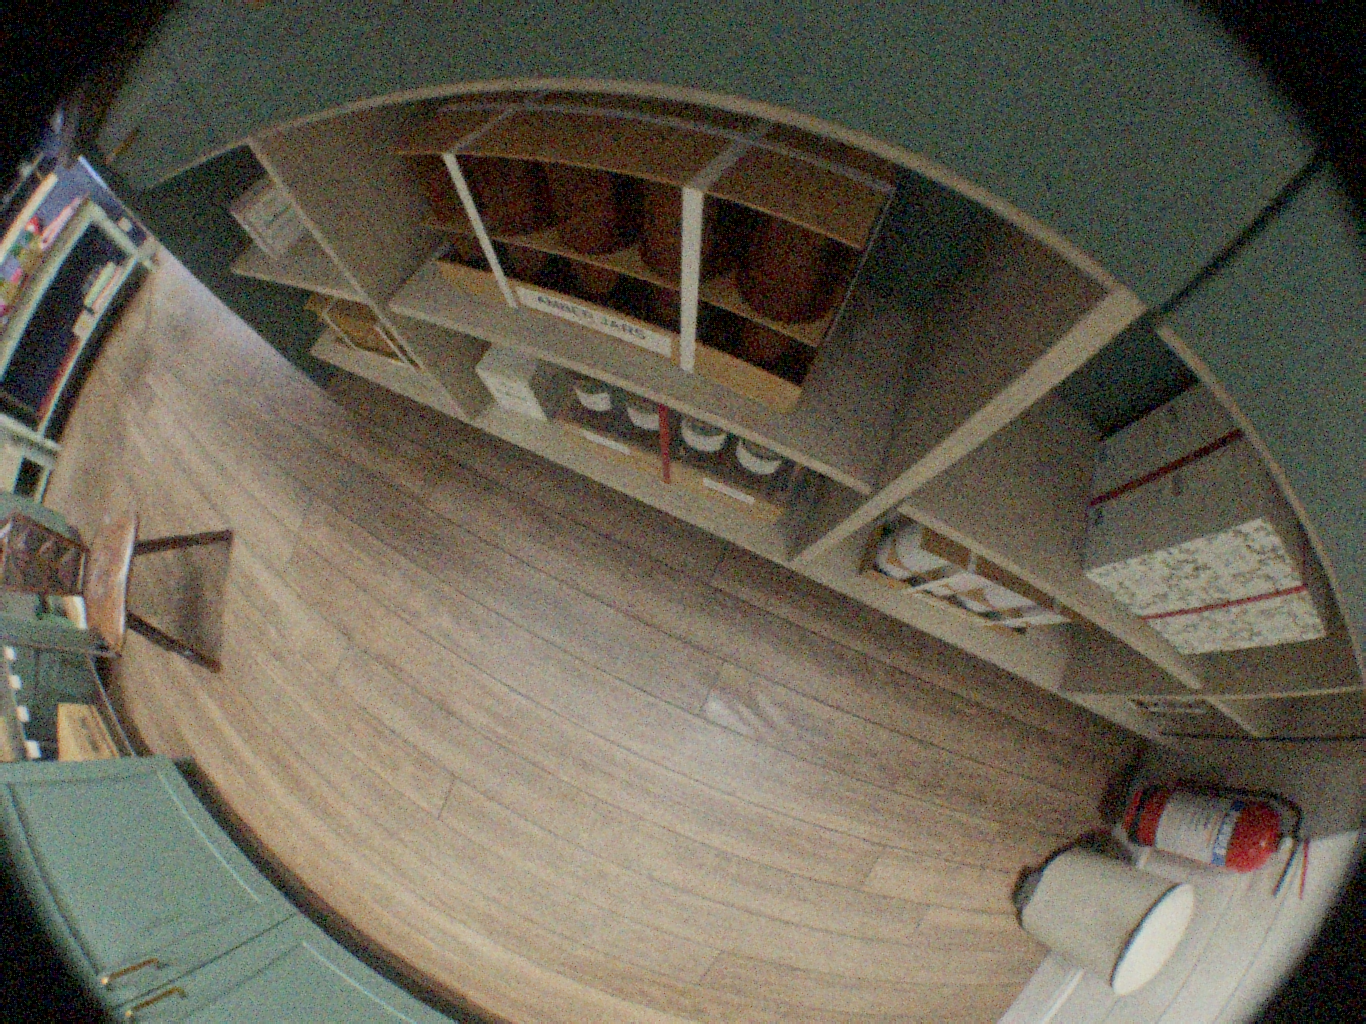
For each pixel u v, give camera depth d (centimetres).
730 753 71.3
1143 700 55.1
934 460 26.9
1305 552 12.6
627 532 80.6
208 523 80.6
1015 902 56.8
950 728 71.6
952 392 25.8
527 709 72.8
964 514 36.0
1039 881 57.5
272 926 40.5
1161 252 6.5
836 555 67.7
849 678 74.3
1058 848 62.5
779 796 69.3
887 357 39.9
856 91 8.1
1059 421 38.9
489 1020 53.5
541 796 68.9
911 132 8.6
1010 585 47.2
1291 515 13.4
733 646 75.8
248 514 81.2
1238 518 15.9
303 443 85.7
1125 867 43.8
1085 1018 29.3
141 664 69.4
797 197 20.5
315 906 57.9
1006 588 47.2
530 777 69.8
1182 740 55.3
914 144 8.9
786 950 60.7
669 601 77.7
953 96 6.8
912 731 71.7
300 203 24.8
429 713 72.0
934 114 7.6
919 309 41.5
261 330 63.1
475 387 69.1
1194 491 21.4
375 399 88.0
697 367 37.8
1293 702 26.4
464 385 66.1
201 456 85.7
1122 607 33.7
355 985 41.1
